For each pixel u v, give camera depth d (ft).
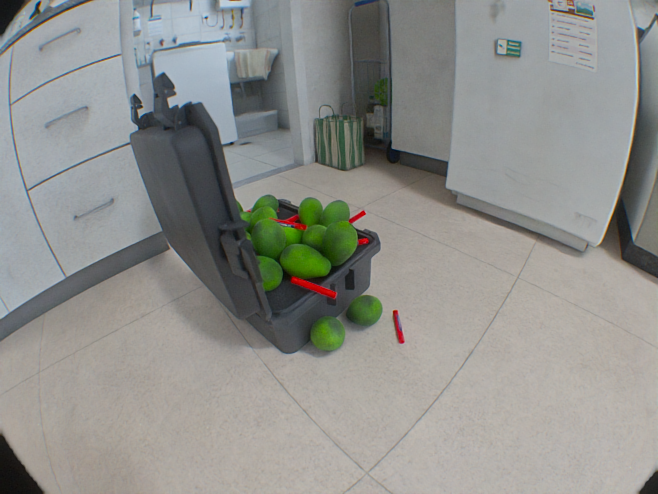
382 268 2.406
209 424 1.232
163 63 5.166
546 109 1.967
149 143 1.044
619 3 0.793
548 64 1.746
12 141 1.045
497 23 1.893
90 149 1.718
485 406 1.253
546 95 1.905
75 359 1.436
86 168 1.746
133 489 0.755
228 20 7.338
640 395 0.878
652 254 1.762
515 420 1.132
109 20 1.315
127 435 1.052
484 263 2.361
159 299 2.126
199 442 1.126
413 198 3.627
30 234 1.443
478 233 2.804
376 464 1.062
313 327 1.555
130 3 1.985
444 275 2.268
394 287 2.188
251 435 1.202
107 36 1.386
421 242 2.720
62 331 1.652
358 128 4.491
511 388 1.313
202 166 0.867
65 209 1.692
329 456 1.112
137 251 2.549
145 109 5.658
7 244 1.228
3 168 1.035
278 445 1.161
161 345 1.699
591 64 1.420
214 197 0.942
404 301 2.046
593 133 1.698
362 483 0.979
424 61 3.451
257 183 4.452
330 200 3.686
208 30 7.072
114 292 2.183
